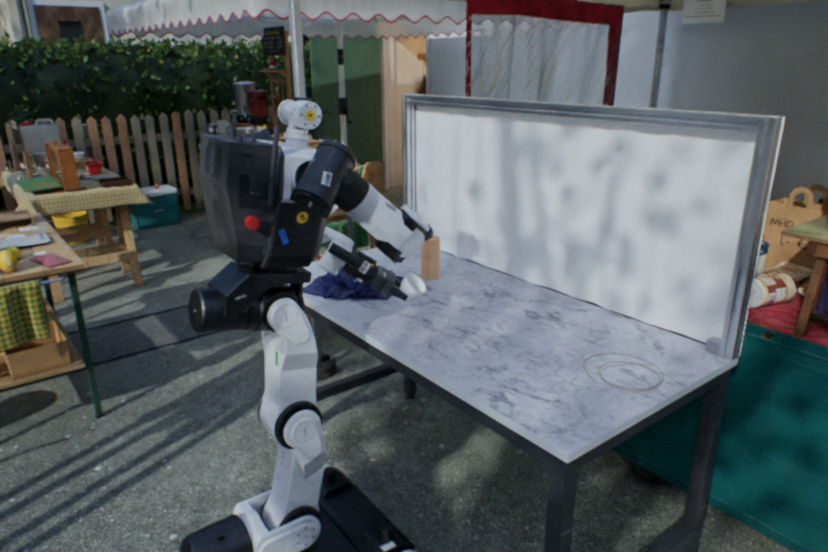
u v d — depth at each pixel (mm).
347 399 3111
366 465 2606
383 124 7755
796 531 1985
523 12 3639
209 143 1497
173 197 6370
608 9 4079
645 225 1922
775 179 4227
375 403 3073
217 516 2323
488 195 2434
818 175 4016
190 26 5744
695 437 2206
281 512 1831
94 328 3960
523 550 2149
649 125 1842
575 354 1780
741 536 2202
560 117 2093
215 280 1605
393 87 7740
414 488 2464
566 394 1570
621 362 1731
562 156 2123
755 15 4113
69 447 2746
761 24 4096
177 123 6545
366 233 3544
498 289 2283
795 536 1991
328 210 1392
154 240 5888
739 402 2049
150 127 6394
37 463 2639
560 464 1375
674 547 1861
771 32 4059
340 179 1392
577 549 2151
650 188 1882
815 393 1853
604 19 4093
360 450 2706
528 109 2137
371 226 1479
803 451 1917
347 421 2923
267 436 2812
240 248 1480
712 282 1786
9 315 2498
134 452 2707
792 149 4105
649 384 1614
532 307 2117
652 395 1562
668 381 1628
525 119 2211
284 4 3180
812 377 1850
